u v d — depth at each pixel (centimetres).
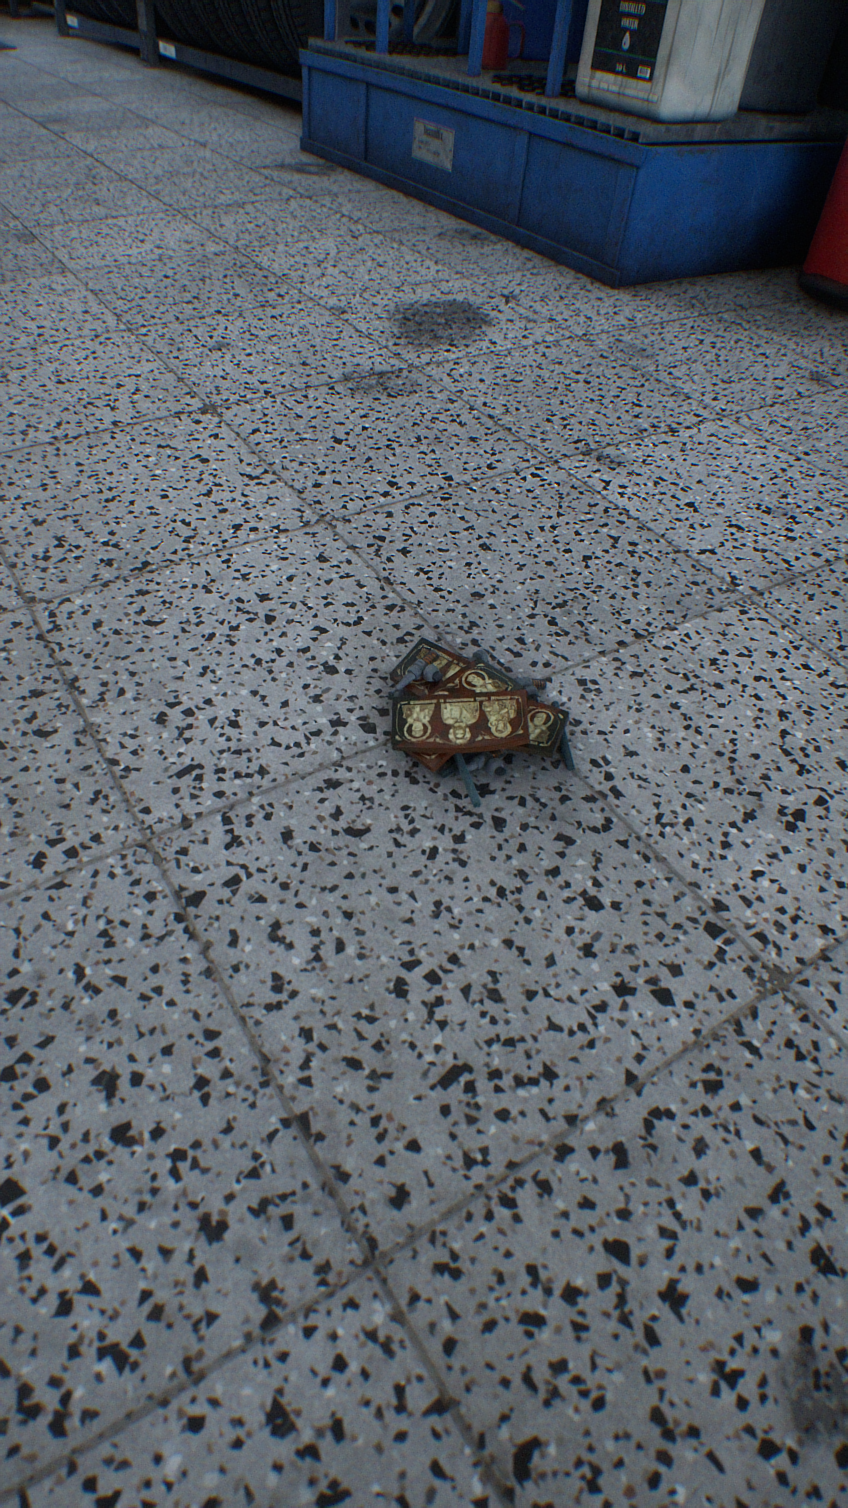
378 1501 34.0
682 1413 36.7
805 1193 43.7
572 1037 49.3
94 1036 47.6
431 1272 40.3
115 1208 41.4
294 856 57.2
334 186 186.1
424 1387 37.0
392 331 124.4
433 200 176.2
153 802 59.7
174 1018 48.7
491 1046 48.6
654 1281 40.5
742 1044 49.5
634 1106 46.6
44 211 162.7
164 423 99.9
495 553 84.1
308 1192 42.6
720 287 150.3
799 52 146.0
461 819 60.2
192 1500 33.6
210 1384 36.6
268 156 205.4
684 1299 40.0
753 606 80.5
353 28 227.0
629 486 95.4
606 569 83.3
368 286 138.2
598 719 68.2
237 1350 37.6
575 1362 38.0
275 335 121.0
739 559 86.1
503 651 73.5
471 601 78.3
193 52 282.4
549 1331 38.8
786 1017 50.8
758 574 84.4
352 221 166.0
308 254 149.0
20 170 186.7
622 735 67.1
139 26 306.5
